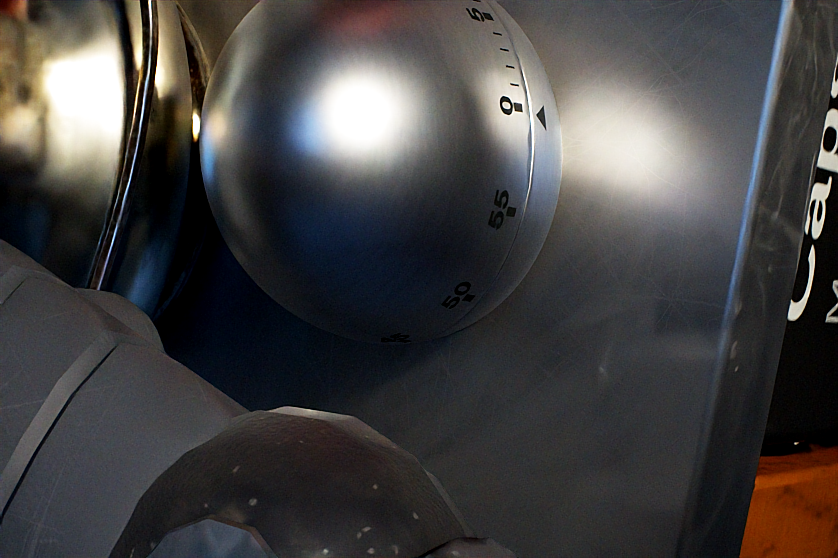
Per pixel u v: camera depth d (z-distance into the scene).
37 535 0.129
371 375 0.386
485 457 0.370
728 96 0.341
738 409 0.352
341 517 0.122
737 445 0.355
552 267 0.362
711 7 0.342
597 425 0.356
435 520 0.128
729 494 0.357
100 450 0.130
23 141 0.344
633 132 0.352
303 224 0.311
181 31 0.373
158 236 0.363
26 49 0.345
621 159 0.353
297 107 0.307
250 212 0.314
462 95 0.317
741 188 0.339
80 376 0.134
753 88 0.338
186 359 0.414
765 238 0.345
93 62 0.350
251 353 0.403
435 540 0.126
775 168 0.342
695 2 0.344
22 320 0.136
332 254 0.314
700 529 0.349
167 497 0.126
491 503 0.369
